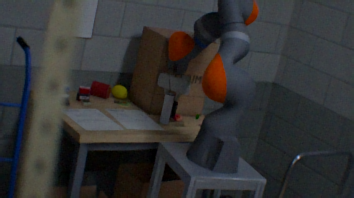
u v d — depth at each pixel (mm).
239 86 2630
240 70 2666
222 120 2682
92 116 3002
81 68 3341
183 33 3061
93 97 3319
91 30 3228
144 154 3794
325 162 3820
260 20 3961
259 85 4155
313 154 3157
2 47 3041
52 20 687
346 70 3711
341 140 3723
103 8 3292
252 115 4214
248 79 2653
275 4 3989
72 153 3493
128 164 3443
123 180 3367
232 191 4363
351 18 3689
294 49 4071
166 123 3161
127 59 3490
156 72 3211
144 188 3244
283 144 4123
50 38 693
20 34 3073
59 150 3437
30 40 3116
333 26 3804
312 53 3940
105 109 3159
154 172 2898
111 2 3307
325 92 3842
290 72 4094
